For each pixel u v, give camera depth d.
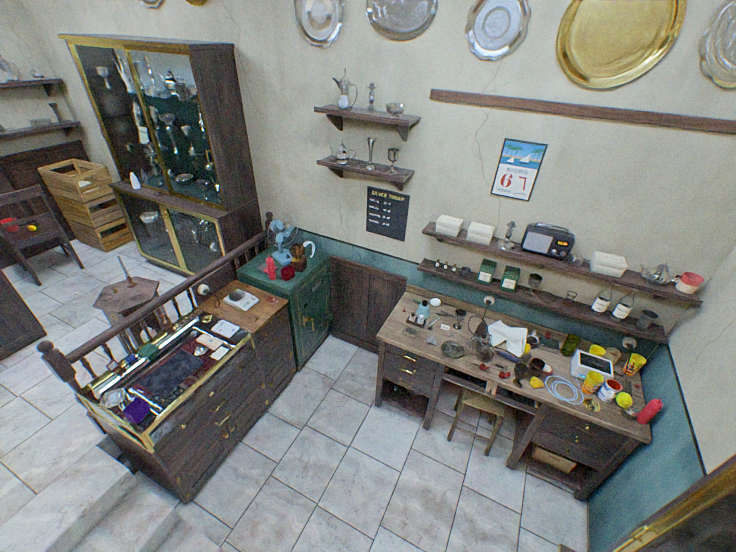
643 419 1.851
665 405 1.816
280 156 2.629
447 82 1.862
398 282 2.738
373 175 2.131
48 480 1.889
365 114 1.952
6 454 1.995
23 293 3.129
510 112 1.803
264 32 2.176
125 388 2.059
